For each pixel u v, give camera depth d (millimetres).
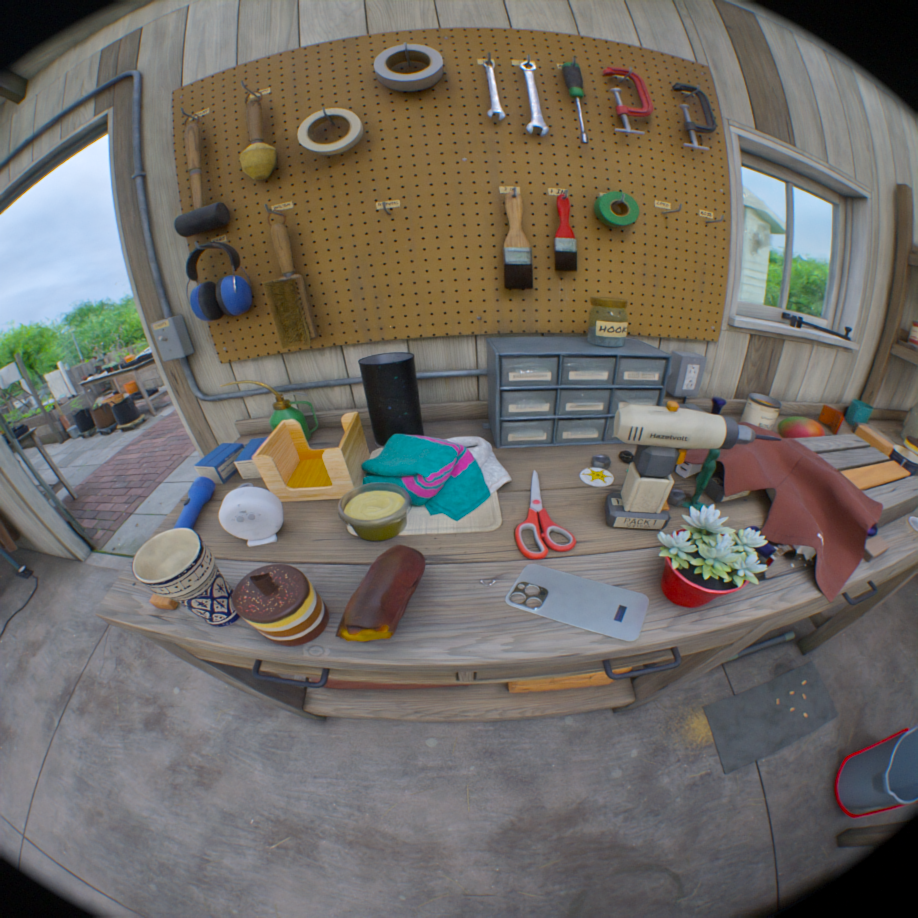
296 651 328
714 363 702
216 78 250
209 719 814
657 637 301
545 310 640
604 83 280
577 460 618
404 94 338
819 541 305
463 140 412
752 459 426
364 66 282
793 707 583
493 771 685
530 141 404
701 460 483
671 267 547
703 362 658
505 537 468
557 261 545
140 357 3422
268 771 669
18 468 1113
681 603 324
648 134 352
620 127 353
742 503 461
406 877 359
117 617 347
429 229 540
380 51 254
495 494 549
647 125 337
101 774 481
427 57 251
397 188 484
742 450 436
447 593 394
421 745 783
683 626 305
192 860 291
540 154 422
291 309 585
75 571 1412
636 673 338
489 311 648
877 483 344
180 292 618
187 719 797
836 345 599
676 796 475
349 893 292
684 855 271
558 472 590
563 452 646
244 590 323
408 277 606
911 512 324
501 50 248
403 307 647
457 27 204
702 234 485
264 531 476
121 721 718
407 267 592
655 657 391
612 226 508
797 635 826
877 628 661
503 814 547
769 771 420
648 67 221
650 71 229
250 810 526
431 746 778
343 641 340
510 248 533
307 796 604
